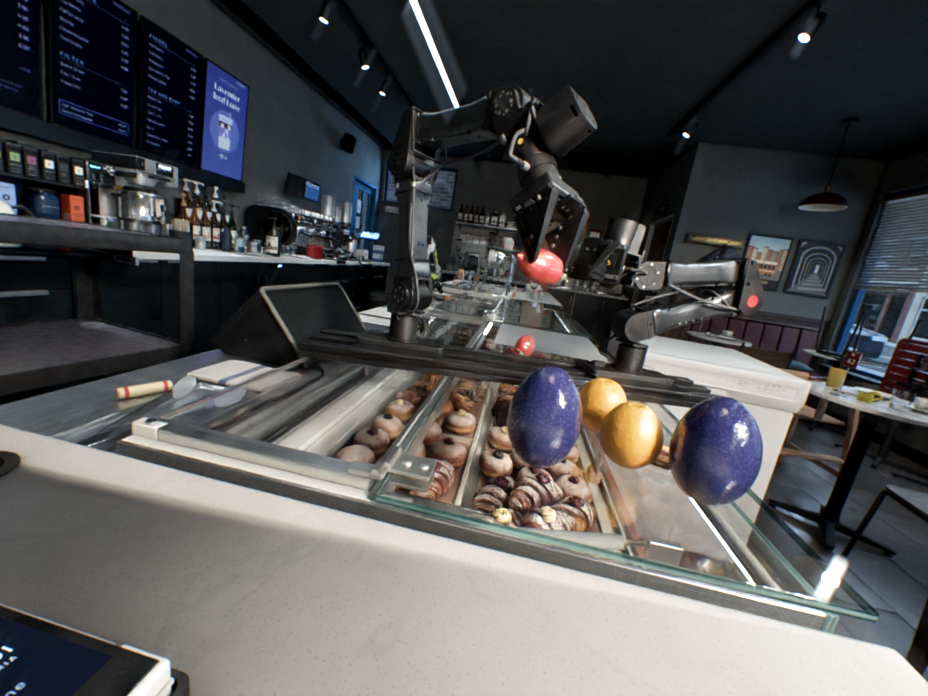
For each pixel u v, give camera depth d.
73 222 1.417
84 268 1.494
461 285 3.657
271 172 3.903
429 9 2.626
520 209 0.551
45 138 2.010
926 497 1.527
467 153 6.012
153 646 0.222
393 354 0.746
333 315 1.164
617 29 2.547
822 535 1.947
